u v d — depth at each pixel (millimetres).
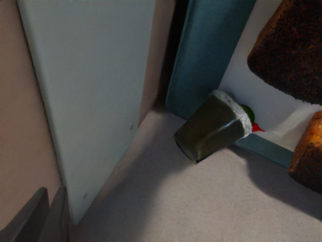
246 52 508
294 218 679
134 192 666
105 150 533
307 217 683
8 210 356
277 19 372
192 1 493
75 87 332
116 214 640
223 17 483
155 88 718
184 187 683
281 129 592
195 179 695
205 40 525
